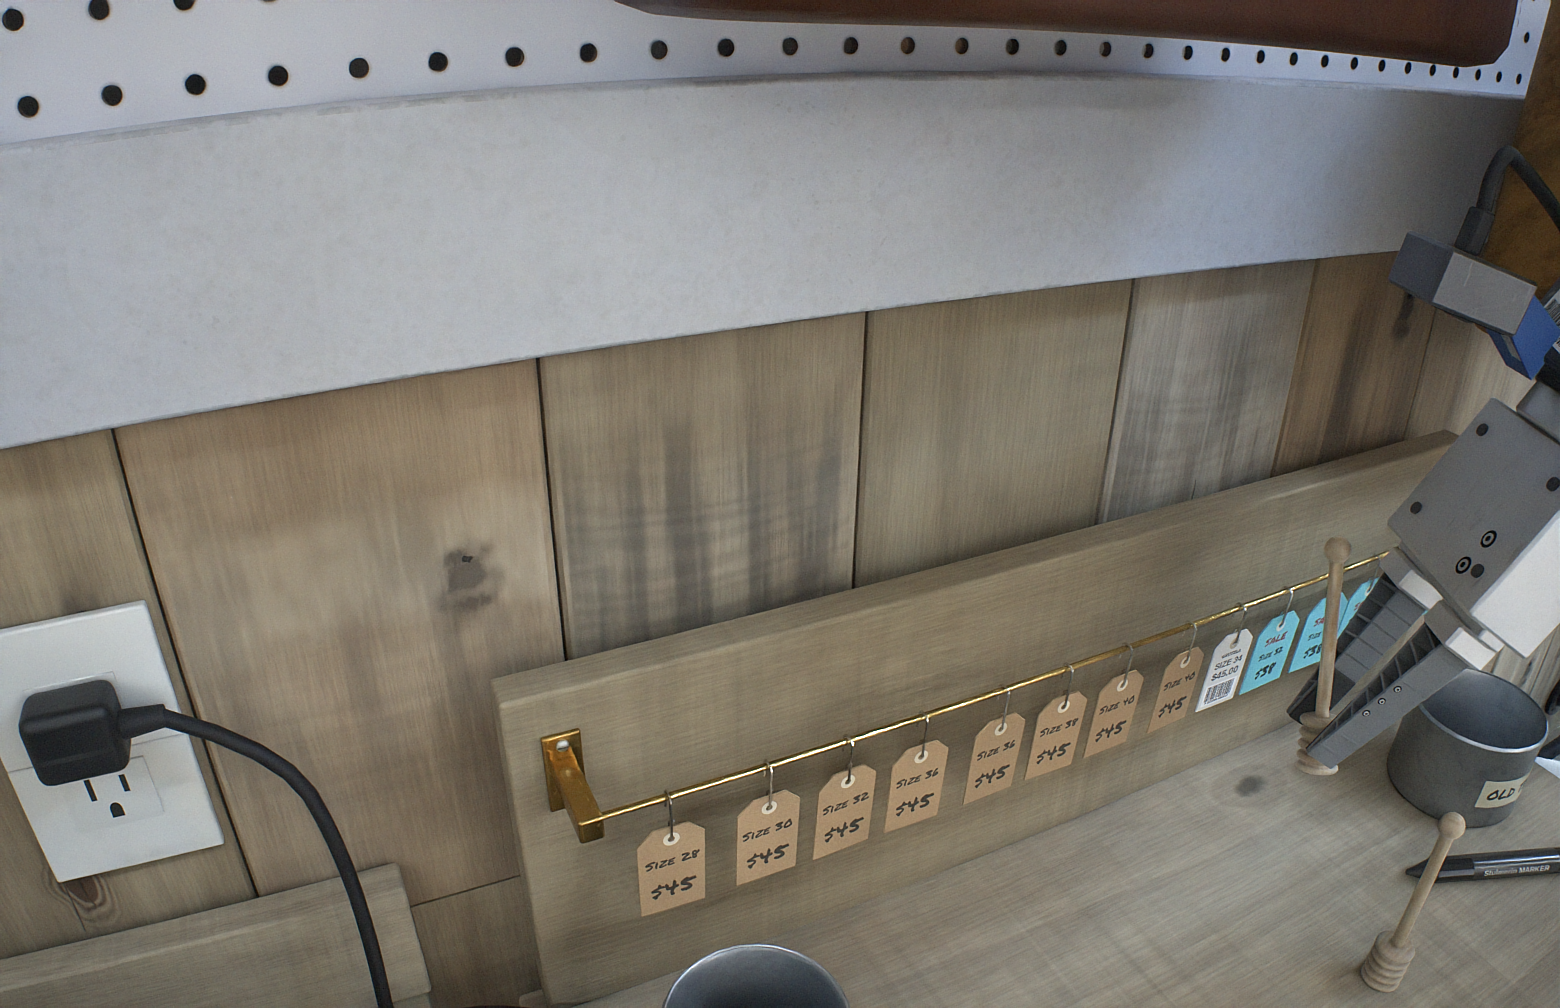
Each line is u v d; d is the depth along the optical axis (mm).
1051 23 254
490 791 454
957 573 478
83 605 345
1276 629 541
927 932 522
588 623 441
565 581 428
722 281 381
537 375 395
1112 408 525
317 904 416
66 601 341
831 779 432
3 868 367
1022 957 507
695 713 432
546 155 334
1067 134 419
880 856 527
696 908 483
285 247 310
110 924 399
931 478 491
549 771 409
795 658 444
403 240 326
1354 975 486
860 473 474
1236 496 550
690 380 415
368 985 441
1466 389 676
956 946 514
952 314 457
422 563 396
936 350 461
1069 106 414
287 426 352
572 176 341
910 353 456
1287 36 286
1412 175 529
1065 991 488
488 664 427
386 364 340
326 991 432
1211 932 516
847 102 372
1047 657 518
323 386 333
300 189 305
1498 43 326
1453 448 450
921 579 473
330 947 423
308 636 387
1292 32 285
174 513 345
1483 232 375
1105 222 447
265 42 299
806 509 466
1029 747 543
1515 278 360
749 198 372
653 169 352
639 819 444
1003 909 535
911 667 477
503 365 378
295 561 373
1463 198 558
